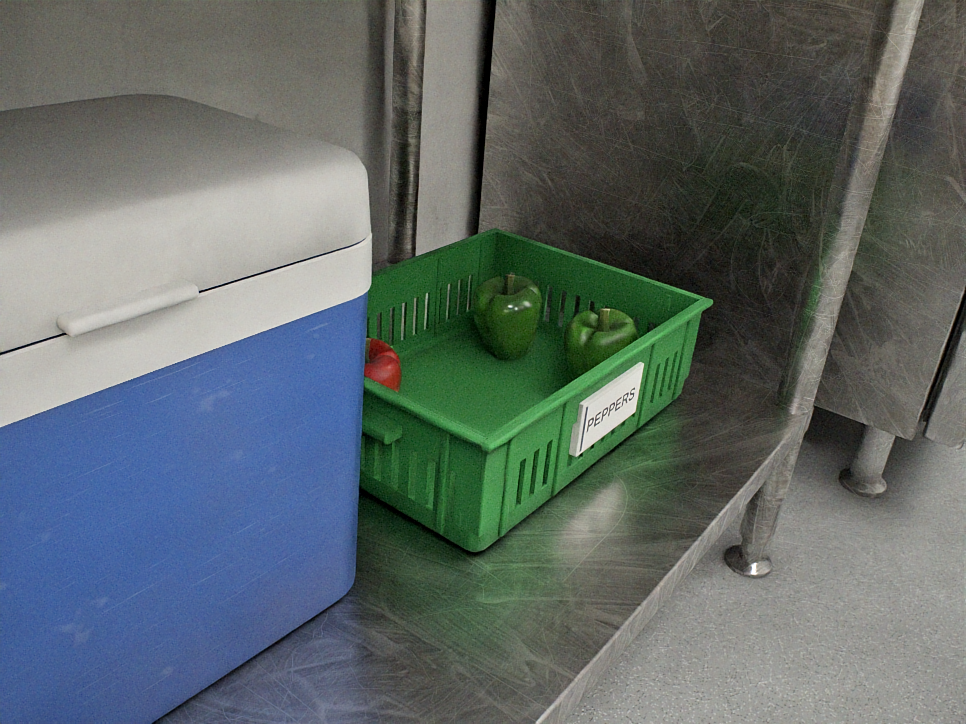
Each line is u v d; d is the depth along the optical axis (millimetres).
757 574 1070
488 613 663
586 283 1019
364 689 589
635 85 1208
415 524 751
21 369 389
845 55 1029
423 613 657
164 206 425
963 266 1028
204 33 955
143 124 555
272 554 578
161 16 905
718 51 1121
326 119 1148
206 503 513
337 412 575
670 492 820
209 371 477
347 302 543
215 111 600
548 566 715
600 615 669
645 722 866
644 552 740
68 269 392
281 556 586
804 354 938
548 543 741
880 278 1093
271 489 553
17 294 377
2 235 372
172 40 926
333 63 1123
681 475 847
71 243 390
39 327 389
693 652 955
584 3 1212
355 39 1140
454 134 1379
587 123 1274
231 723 555
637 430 915
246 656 597
